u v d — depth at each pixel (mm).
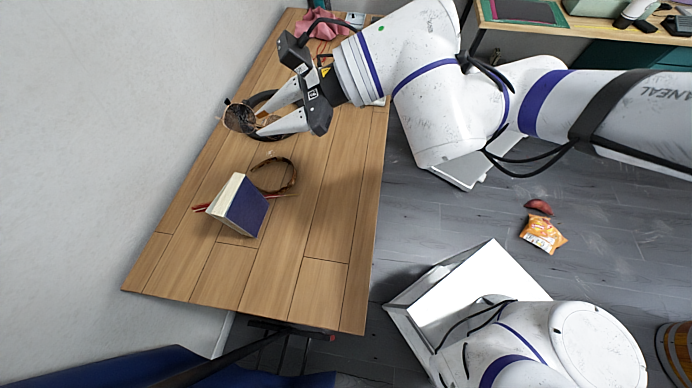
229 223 521
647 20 1207
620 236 1408
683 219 1464
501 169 312
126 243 588
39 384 364
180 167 722
